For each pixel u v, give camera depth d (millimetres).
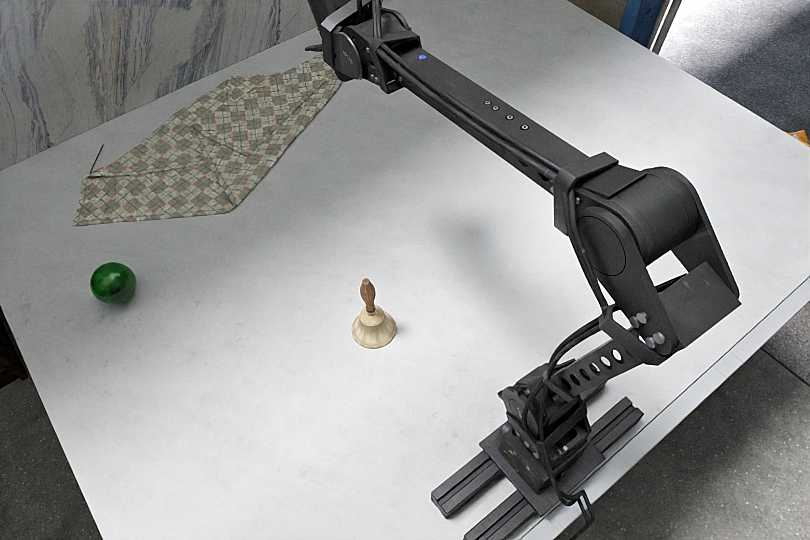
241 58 1572
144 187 1320
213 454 987
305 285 1171
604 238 466
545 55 1557
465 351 1083
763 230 1221
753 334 1091
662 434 991
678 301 476
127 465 980
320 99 1462
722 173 1311
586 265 490
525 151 502
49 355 1097
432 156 1360
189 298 1160
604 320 500
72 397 1050
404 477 959
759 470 1795
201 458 984
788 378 1959
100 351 1100
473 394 1036
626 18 1669
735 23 3057
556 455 825
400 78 676
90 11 1266
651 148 1359
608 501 1757
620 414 973
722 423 1880
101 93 1399
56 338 1117
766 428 1867
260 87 1482
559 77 1506
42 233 1261
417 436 997
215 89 1498
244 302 1152
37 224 1275
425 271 1183
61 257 1224
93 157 1385
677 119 1411
